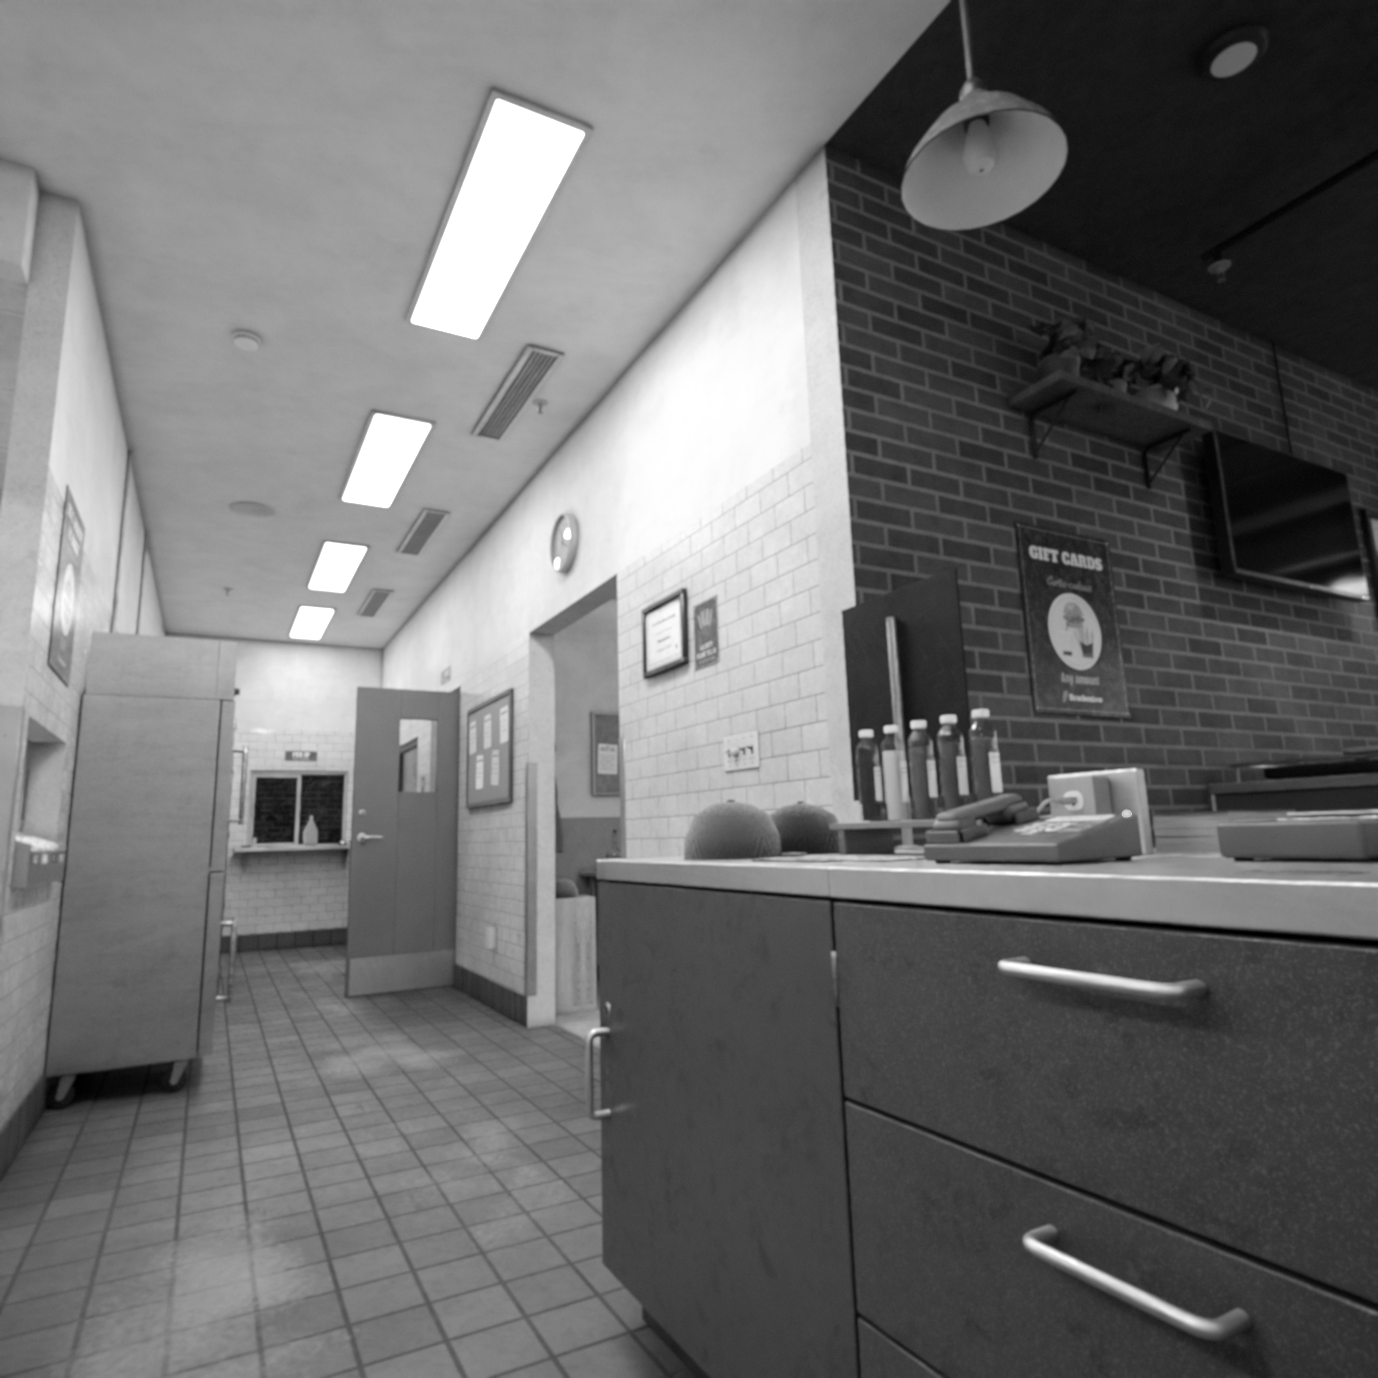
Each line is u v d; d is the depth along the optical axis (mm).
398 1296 1836
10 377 3195
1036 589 2692
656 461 3481
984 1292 891
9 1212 2324
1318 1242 632
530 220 2846
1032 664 2622
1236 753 3071
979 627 2546
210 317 3343
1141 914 765
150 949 3424
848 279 2535
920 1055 990
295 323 3397
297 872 8347
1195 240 3060
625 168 2657
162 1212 2296
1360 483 3920
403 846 5739
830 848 1802
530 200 2757
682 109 2446
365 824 5642
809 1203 1149
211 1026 3480
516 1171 2510
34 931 2838
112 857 3417
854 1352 1056
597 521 4002
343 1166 2587
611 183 2716
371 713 5781
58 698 2975
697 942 1452
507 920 4820
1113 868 907
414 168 2633
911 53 2290
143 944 3416
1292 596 3452
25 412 2556
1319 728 3375
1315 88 2436
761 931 1287
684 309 3343
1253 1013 681
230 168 2613
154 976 3415
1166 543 3089
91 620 3591
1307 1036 647
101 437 3517
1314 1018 643
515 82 2344
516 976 4624
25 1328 1753
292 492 5018
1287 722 3270
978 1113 912
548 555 4586
